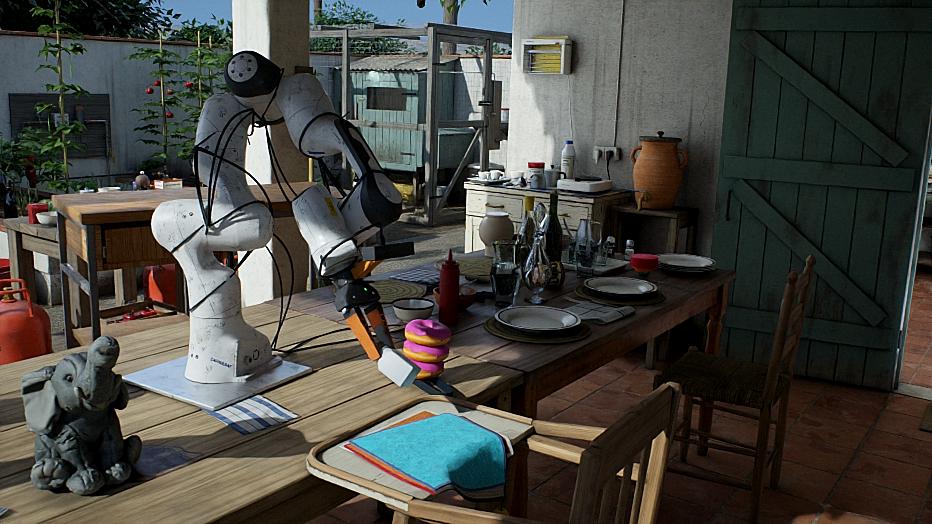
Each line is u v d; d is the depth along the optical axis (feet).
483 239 10.517
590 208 14.192
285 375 5.932
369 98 35.173
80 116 24.784
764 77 13.106
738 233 13.709
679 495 9.510
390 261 21.811
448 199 33.525
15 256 12.022
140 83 26.574
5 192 18.815
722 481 8.935
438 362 5.903
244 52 5.674
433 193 27.281
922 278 21.788
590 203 14.223
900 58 12.164
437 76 26.563
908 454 10.754
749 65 13.181
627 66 15.005
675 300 8.622
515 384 6.199
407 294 8.443
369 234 5.464
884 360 12.968
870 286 12.888
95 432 4.259
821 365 13.431
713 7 13.916
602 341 7.266
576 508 3.673
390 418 5.203
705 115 14.279
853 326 13.042
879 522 8.975
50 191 24.669
